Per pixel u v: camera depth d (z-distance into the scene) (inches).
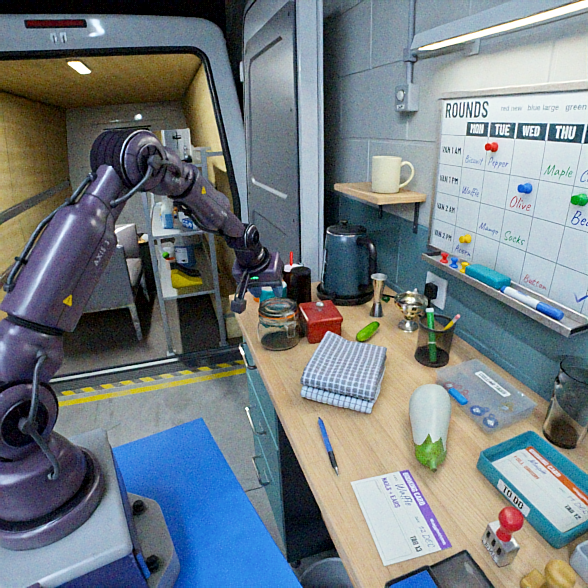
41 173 146.98
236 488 24.21
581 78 21.70
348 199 57.81
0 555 13.11
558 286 25.64
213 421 75.90
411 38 35.79
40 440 12.95
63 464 13.99
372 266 41.65
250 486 61.19
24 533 13.09
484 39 28.24
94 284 15.22
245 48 63.45
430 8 33.11
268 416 40.92
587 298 23.55
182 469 25.63
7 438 12.06
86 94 137.42
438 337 33.28
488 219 31.22
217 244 152.21
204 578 18.63
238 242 26.94
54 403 13.82
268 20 49.68
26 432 12.32
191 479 24.85
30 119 131.60
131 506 20.72
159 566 17.50
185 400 81.98
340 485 22.18
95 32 69.83
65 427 73.19
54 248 13.54
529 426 25.76
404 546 18.26
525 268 28.30
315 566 40.00
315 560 49.16
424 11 33.97
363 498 21.16
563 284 25.21
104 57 78.86
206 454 26.97
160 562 17.70
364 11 43.77
